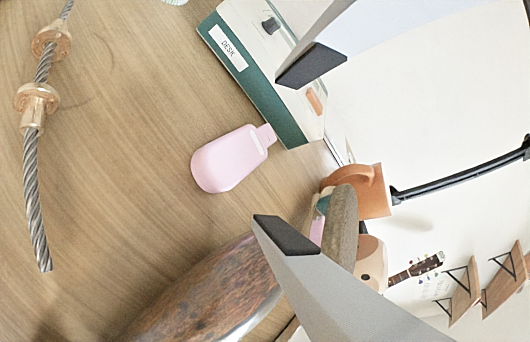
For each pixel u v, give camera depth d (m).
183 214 0.116
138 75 0.107
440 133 0.430
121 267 0.077
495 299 0.518
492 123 0.320
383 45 0.368
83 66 0.075
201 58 0.158
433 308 1.133
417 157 0.506
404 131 0.479
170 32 0.134
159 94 0.119
